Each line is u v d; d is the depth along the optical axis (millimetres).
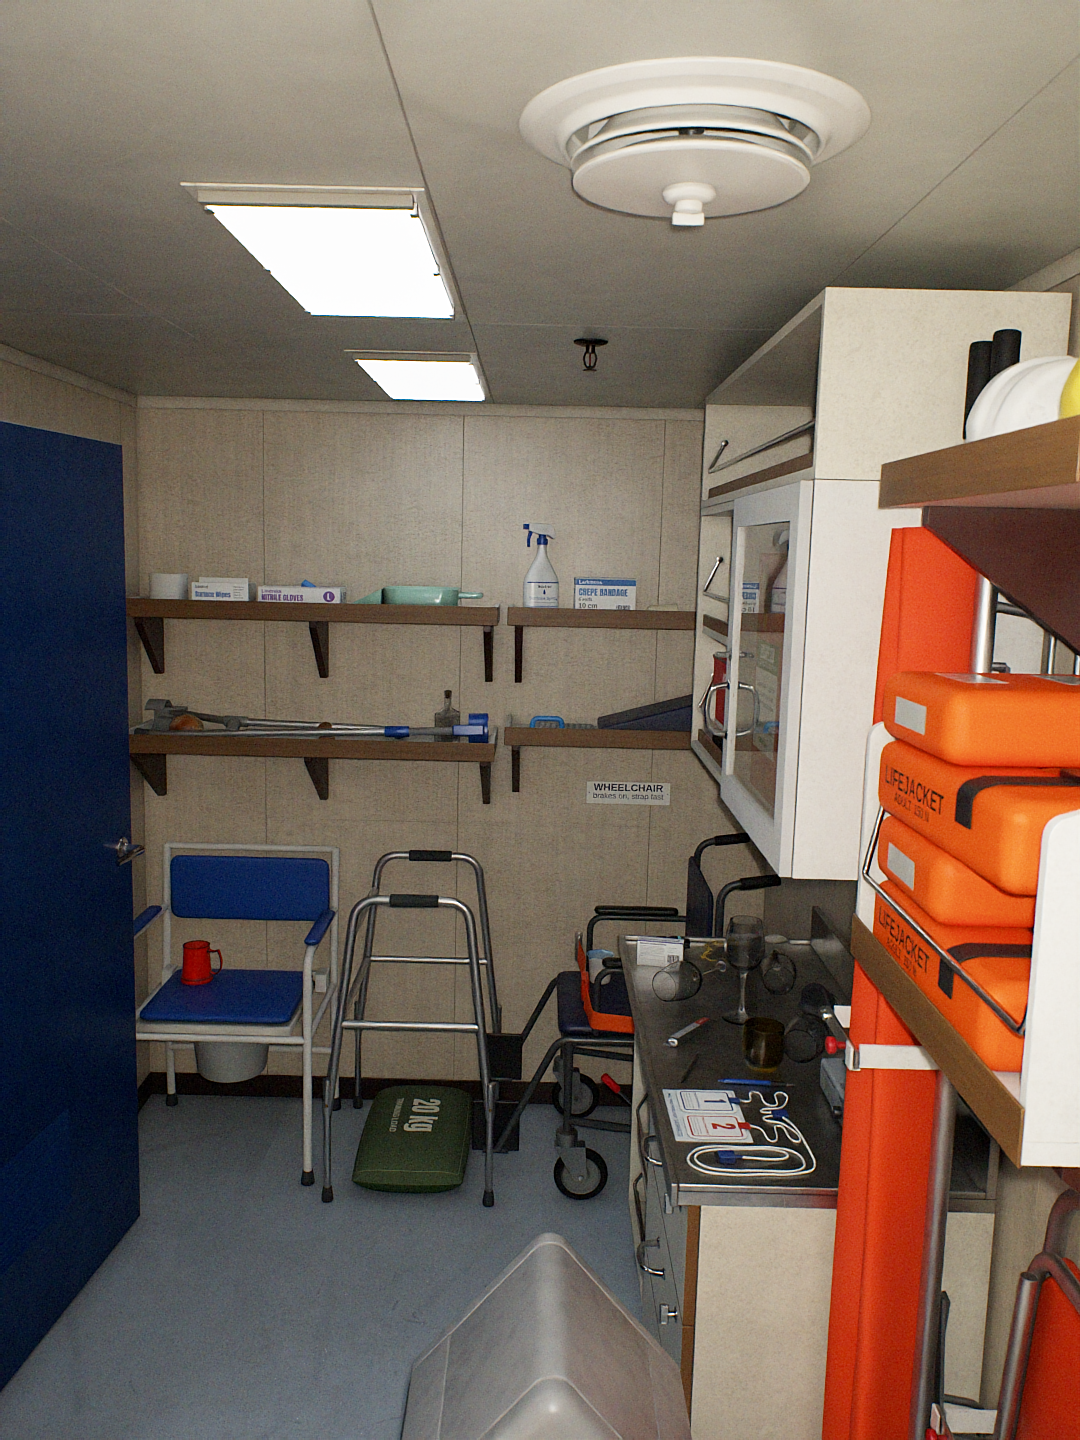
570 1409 1308
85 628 2705
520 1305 1510
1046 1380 1493
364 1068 3828
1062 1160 1039
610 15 957
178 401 3535
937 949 1261
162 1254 2978
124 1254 2974
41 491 2491
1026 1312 1514
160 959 3783
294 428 3549
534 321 2246
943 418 1663
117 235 1686
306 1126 3292
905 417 1663
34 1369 2555
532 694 3655
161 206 1535
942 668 1570
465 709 3663
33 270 1920
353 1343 2663
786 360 2151
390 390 3161
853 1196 1760
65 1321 2714
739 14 950
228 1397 2486
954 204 1443
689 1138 1991
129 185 1447
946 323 1645
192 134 1261
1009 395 1298
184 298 2112
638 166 1151
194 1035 3264
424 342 2505
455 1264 2966
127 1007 3002
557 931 3759
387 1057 3822
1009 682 1368
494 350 2585
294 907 3654
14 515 2391
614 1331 1545
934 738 1311
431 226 1584
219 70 1088
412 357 2632
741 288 1926
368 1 945
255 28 997
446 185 1417
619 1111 3799
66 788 2646
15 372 2731
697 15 953
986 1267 1840
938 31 972
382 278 1842
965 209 1462
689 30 981
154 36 1018
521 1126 3684
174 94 1149
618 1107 3826
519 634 3467
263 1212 3176
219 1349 2633
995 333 1517
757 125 1101
